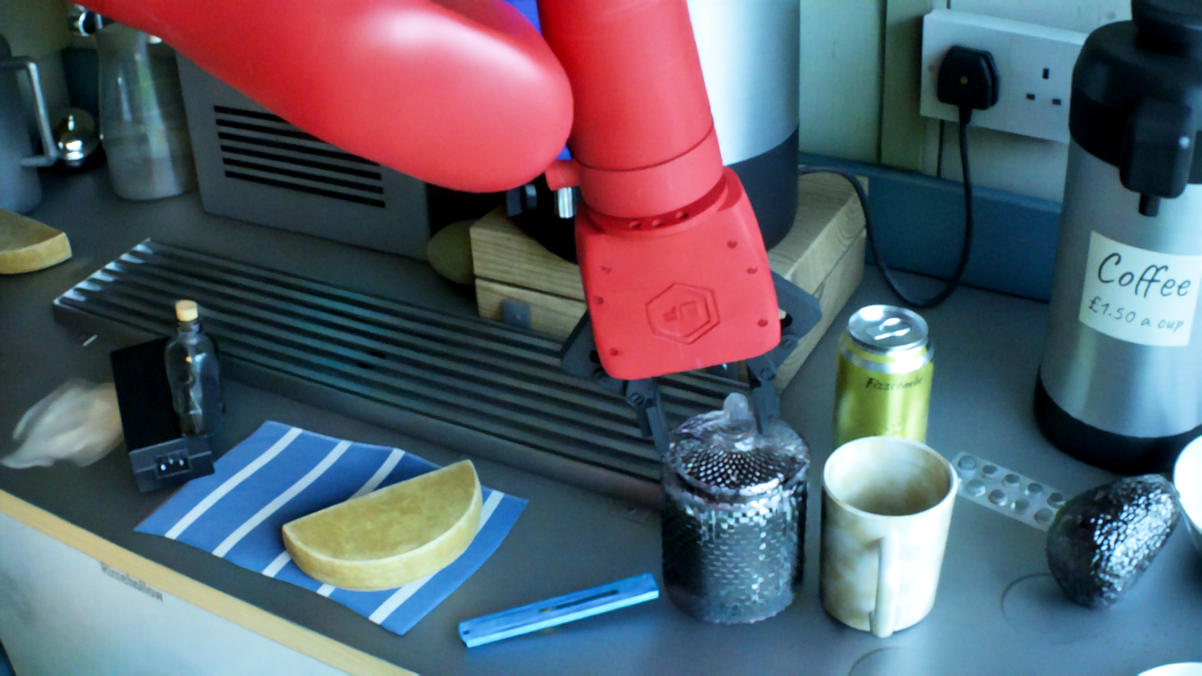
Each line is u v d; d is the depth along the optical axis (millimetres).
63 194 1436
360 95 544
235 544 909
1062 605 813
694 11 884
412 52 541
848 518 767
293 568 886
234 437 1021
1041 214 1087
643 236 685
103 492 968
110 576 1026
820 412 1010
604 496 940
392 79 543
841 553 785
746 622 825
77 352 1142
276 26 532
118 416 1052
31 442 1027
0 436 1036
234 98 1258
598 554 888
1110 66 801
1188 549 845
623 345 740
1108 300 864
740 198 695
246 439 1016
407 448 999
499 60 557
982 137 1104
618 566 877
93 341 1157
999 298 1137
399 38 537
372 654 817
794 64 967
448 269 1174
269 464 988
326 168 1241
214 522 932
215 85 1262
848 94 1148
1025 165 1096
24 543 1084
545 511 929
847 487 830
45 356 1139
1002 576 841
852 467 824
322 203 1268
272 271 1206
